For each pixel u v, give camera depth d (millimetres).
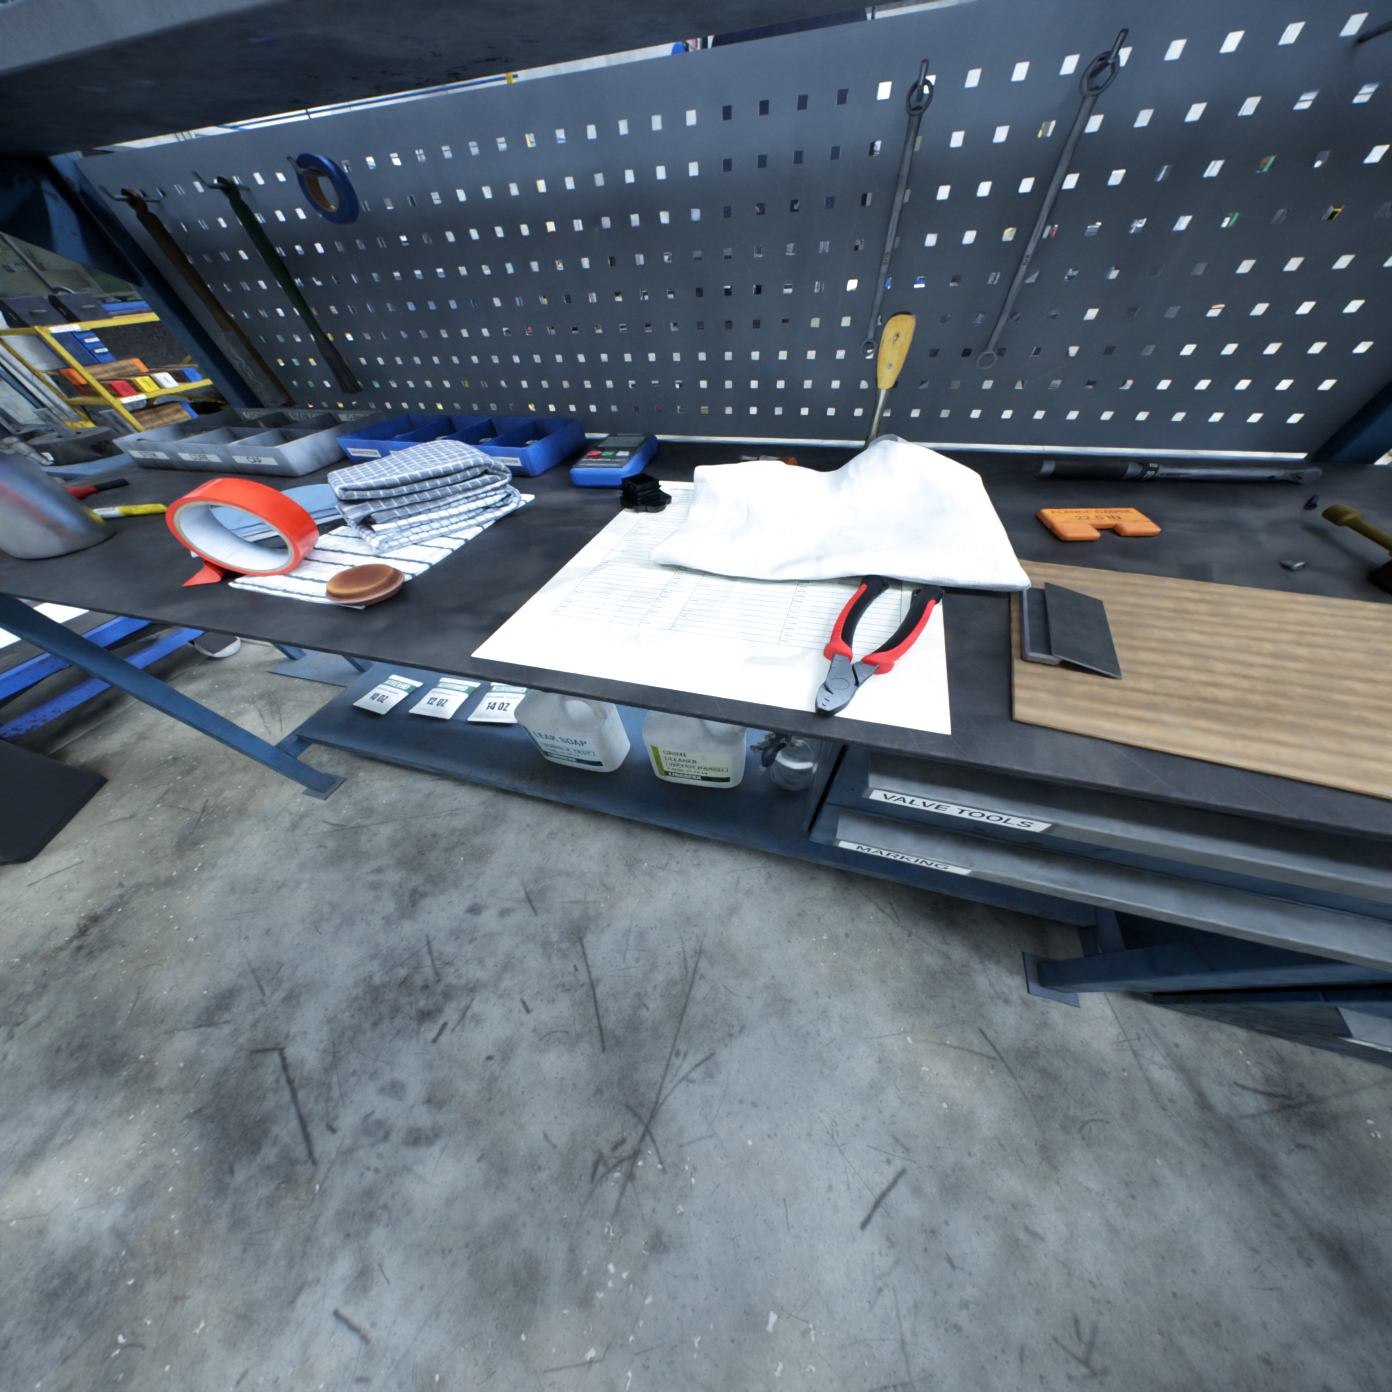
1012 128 427
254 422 810
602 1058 795
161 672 1651
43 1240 677
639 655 348
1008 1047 778
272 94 470
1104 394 564
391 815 1170
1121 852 365
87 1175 724
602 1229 656
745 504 485
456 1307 614
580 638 367
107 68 389
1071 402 579
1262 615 339
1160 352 522
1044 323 527
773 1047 794
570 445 689
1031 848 401
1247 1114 705
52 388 3044
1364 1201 638
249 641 1763
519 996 869
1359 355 484
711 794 933
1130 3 366
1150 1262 611
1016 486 534
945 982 849
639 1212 666
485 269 12436
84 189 668
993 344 537
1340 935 343
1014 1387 551
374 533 481
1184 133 406
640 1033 818
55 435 984
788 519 465
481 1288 624
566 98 484
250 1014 871
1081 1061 760
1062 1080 744
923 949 890
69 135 550
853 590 396
